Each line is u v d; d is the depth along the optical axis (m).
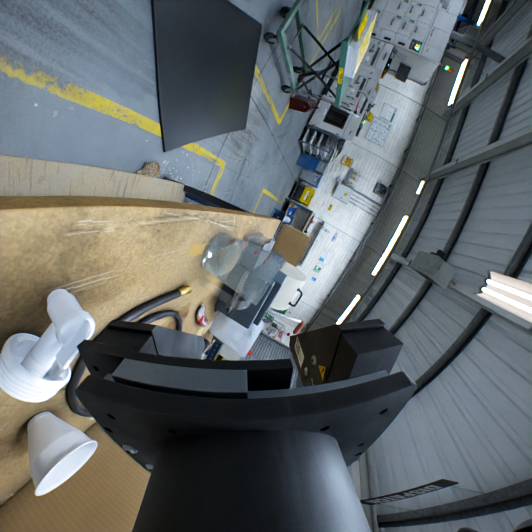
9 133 0.206
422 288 2.597
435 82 2.400
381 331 0.065
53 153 0.377
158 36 0.367
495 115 1.224
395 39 1.465
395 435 1.464
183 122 0.868
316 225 5.154
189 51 0.526
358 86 2.193
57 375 0.091
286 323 6.237
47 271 0.091
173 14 0.323
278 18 0.680
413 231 3.847
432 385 1.468
